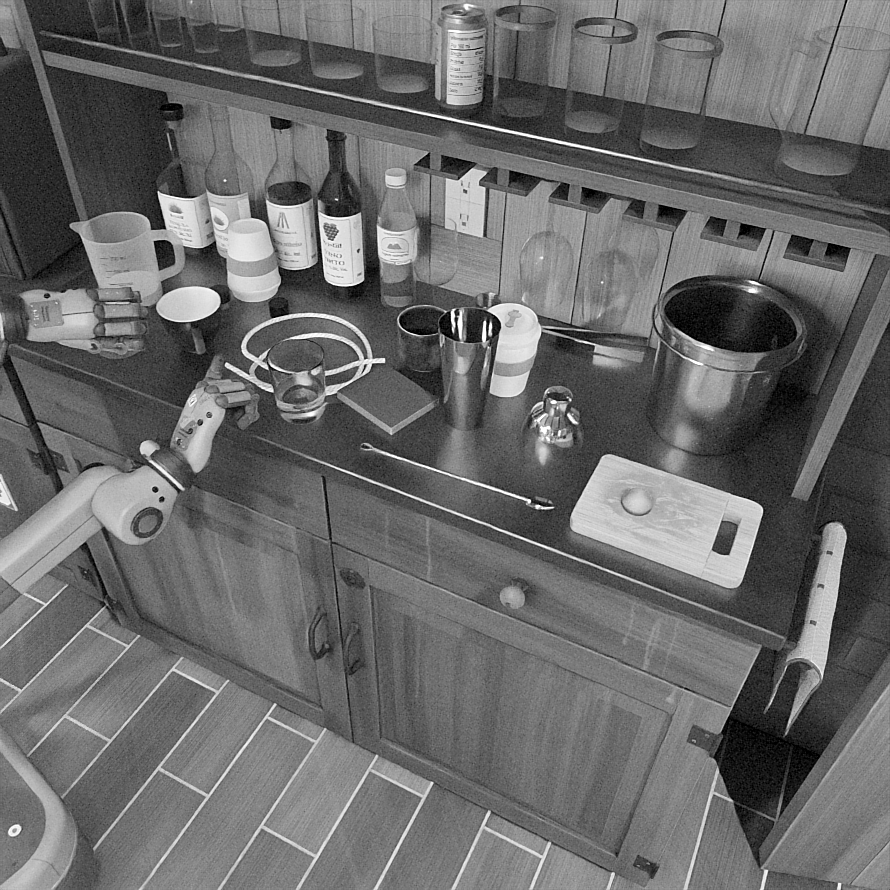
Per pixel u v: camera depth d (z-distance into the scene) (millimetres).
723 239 964
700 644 1059
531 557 1107
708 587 1010
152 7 1414
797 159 1015
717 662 1065
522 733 1400
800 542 1066
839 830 1492
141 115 1480
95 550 1743
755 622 974
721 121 1099
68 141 1360
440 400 1264
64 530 1042
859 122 1037
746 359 1048
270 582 1482
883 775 1350
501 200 1333
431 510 1114
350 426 1217
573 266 1347
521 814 1584
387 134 1077
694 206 951
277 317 1408
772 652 1701
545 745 1389
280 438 1195
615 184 978
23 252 1550
